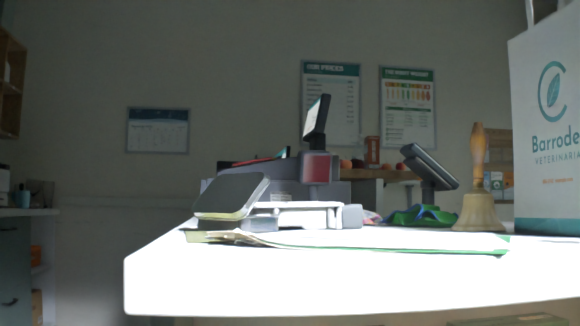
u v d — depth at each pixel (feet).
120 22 11.398
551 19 1.881
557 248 1.282
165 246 1.360
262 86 11.748
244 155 11.555
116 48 11.337
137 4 11.490
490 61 12.669
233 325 2.141
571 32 1.743
